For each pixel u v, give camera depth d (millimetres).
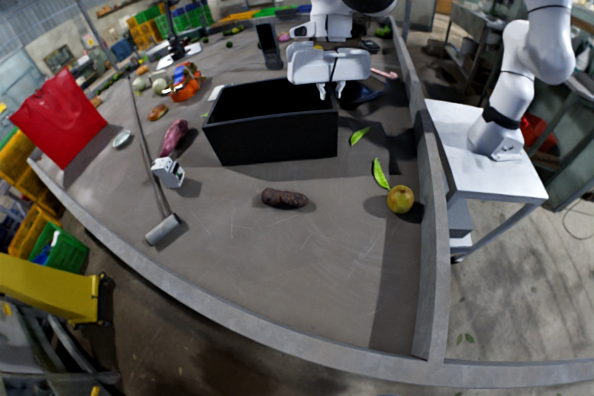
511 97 360
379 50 868
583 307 542
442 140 555
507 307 737
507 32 311
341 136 561
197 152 600
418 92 544
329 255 386
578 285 627
